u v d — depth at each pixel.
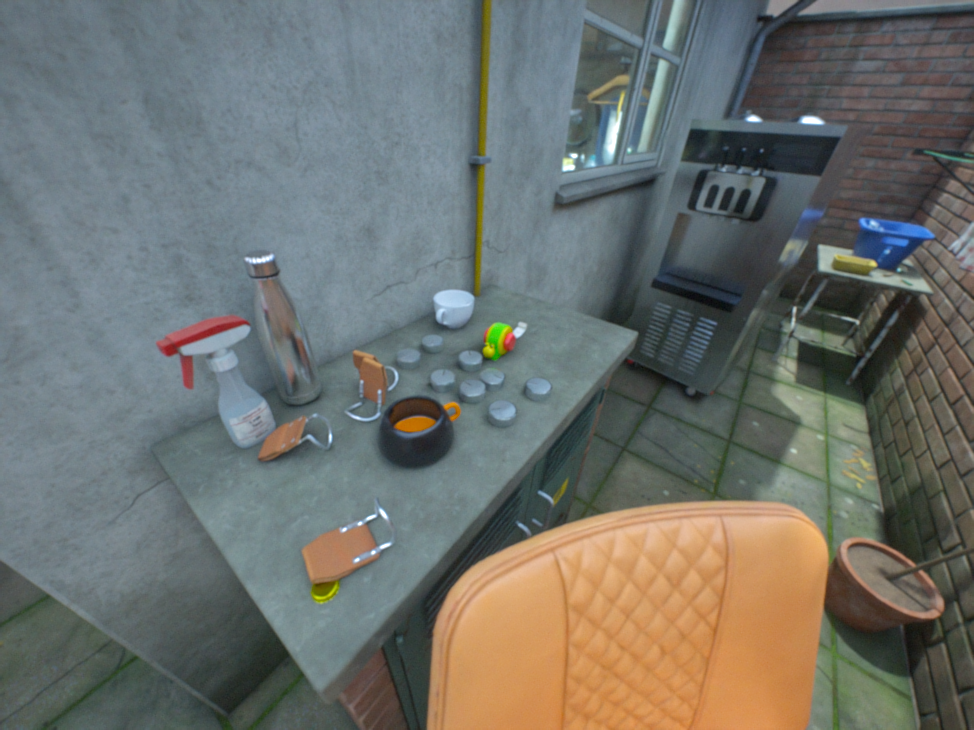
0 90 0.338
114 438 0.513
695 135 1.565
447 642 0.308
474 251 1.004
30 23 0.337
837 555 1.147
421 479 0.517
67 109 0.373
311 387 0.622
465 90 0.769
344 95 0.582
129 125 0.412
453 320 0.850
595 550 0.360
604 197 1.583
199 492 0.486
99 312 0.451
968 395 1.339
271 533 0.443
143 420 0.533
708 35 1.857
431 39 0.664
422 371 0.734
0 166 0.354
